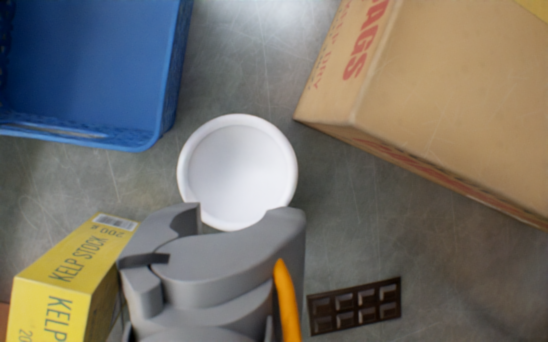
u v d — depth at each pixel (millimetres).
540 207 226
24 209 363
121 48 350
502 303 478
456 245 450
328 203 414
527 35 206
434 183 431
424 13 194
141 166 377
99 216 363
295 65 385
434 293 456
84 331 227
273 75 384
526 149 217
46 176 362
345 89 234
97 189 373
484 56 203
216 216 347
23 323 219
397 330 455
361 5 269
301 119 341
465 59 202
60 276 233
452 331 471
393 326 453
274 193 364
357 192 417
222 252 153
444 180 312
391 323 452
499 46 204
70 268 248
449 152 208
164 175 382
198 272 136
